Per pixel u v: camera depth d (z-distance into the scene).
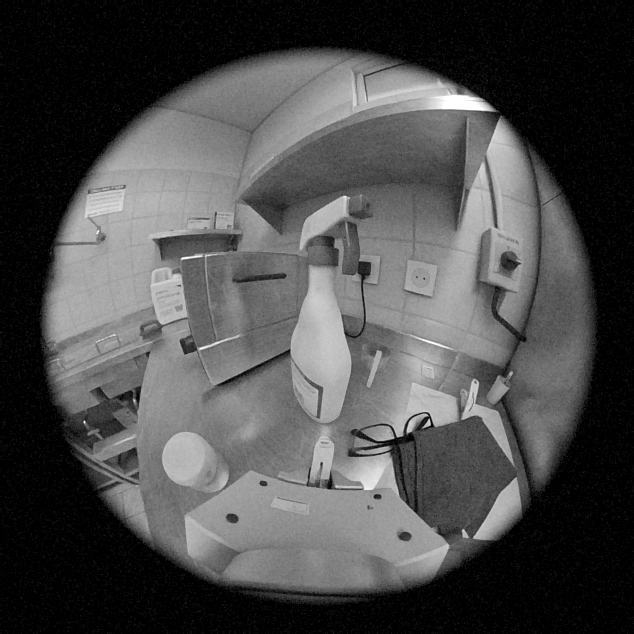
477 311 0.215
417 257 0.289
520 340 0.113
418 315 0.334
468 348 0.248
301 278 0.306
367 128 0.077
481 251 0.165
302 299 0.329
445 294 0.269
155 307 0.366
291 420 0.181
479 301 0.206
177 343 0.320
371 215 0.083
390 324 0.394
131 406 0.301
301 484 0.067
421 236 0.261
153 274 0.339
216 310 0.181
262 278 0.205
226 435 0.135
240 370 0.242
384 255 0.345
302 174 0.252
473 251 0.181
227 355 0.214
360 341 0.431
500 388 0.124
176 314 0.472
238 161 0.558
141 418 0.082
